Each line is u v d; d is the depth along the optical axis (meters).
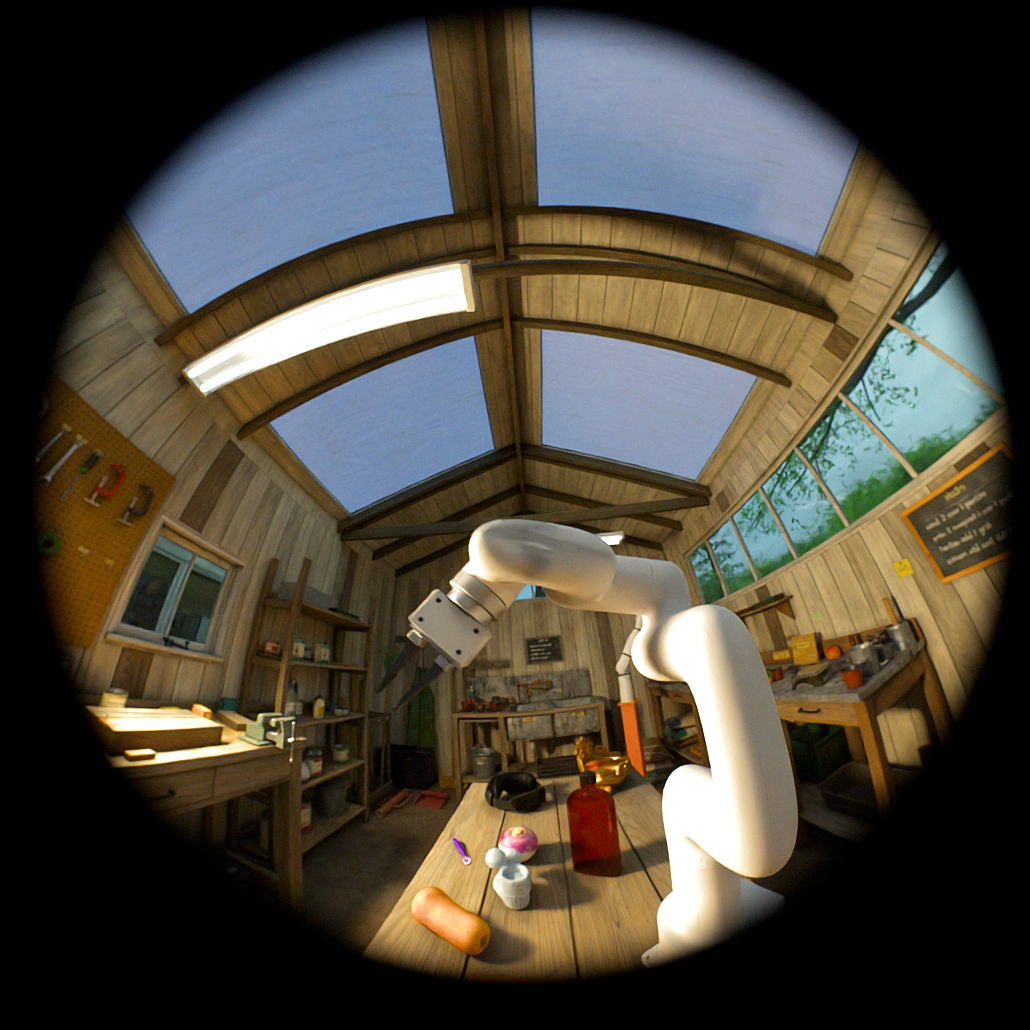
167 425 0.692
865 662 0.496
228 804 0.481
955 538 0.356
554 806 0.472
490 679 2.459
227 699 0.744
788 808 0.084
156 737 0.252
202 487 0.901
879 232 0.372
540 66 0.418
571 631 2.756
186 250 0.475
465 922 0.120
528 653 2.631
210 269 0.598
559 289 1.376
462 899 0.176
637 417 1.998
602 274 0.754
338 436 1.690
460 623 0.289
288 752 0.631
